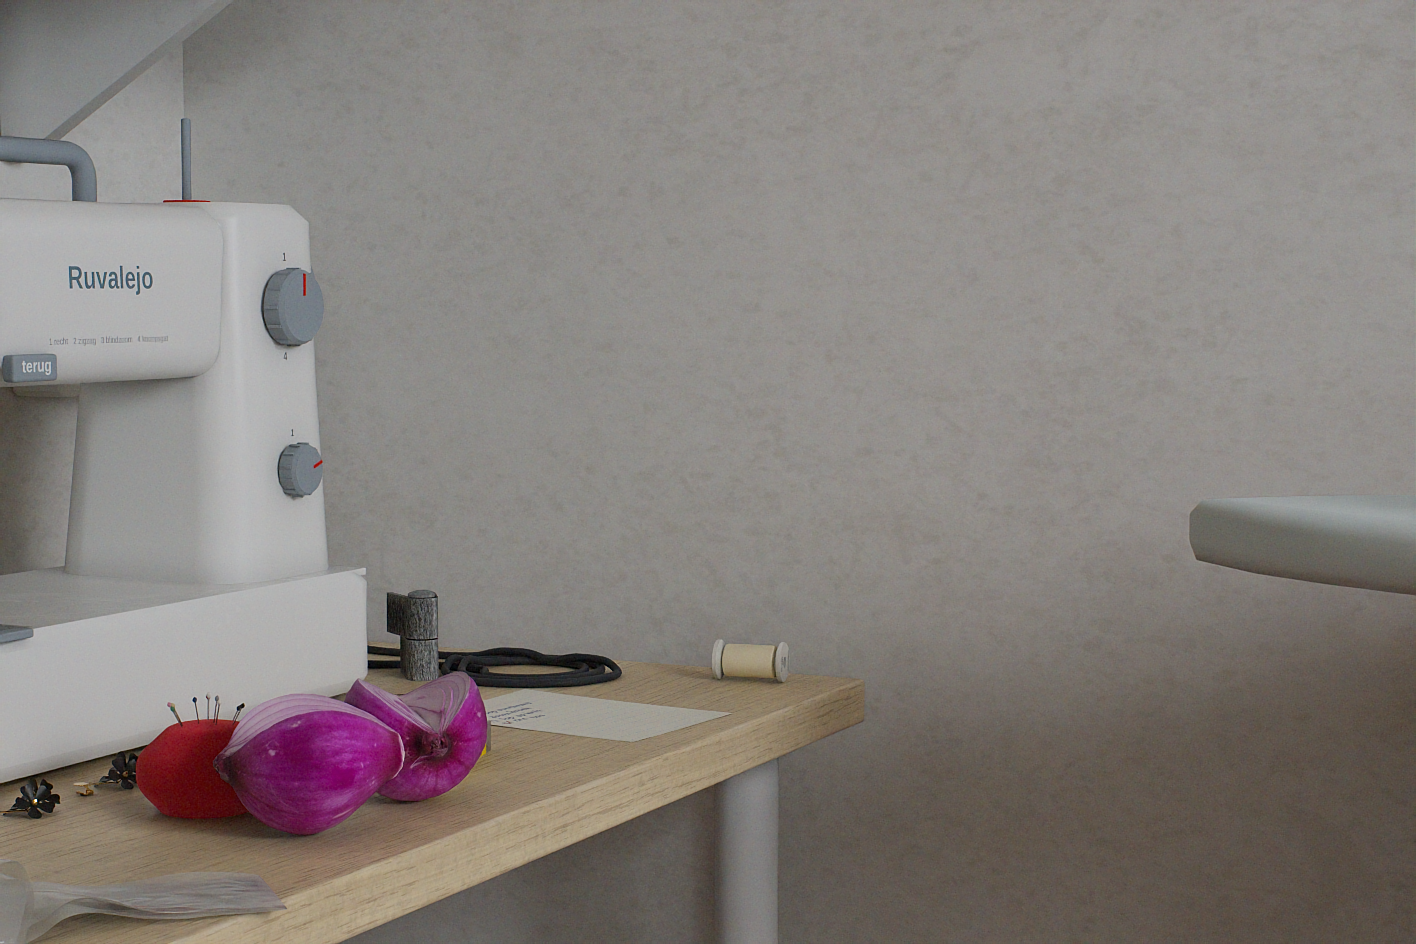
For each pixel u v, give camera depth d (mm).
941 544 1597
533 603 1730
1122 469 1542
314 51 1778
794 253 1627
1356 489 1481
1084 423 1550
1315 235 1481
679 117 1657
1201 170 1508
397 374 1766
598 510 1703
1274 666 1509
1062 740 1570
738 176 1641
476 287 1733
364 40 1759
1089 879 1569
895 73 1589
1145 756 1548
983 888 1600
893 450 1607
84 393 1456
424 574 1767
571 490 1711
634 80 1669
